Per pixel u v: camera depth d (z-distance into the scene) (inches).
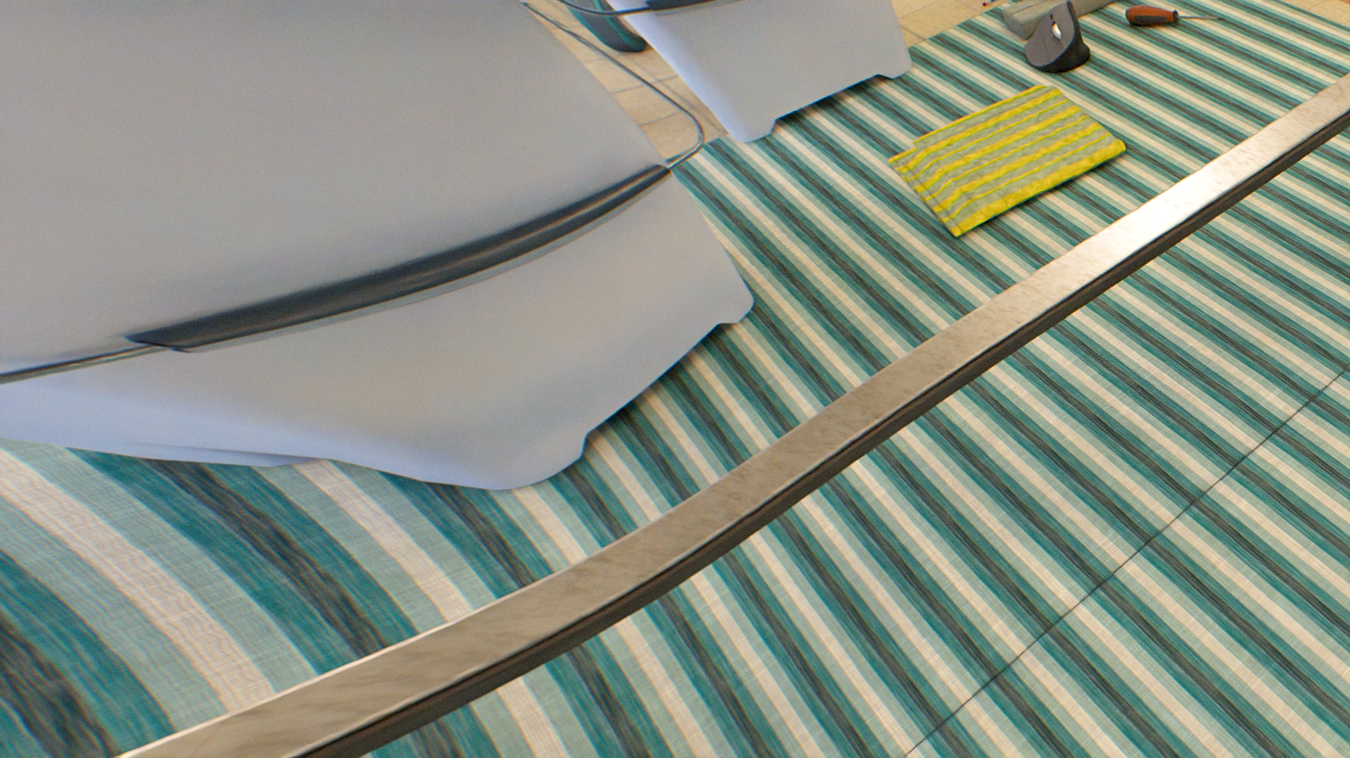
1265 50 46.03
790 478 21.34
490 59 25.50
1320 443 28.93
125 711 25.48
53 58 22.56
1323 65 44.82
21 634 27.05
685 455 29.51
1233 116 42.02
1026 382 31.16
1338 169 38.95
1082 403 30.42
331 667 25.54
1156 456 28.76
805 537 27.17
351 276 24.85
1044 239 36.40
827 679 24.06
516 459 28.23
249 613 26.79
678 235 30.39
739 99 40.83
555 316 27.77
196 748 17.99
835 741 22.91
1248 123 41.59
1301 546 26.42
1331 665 23.96
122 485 29.76
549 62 26.30
